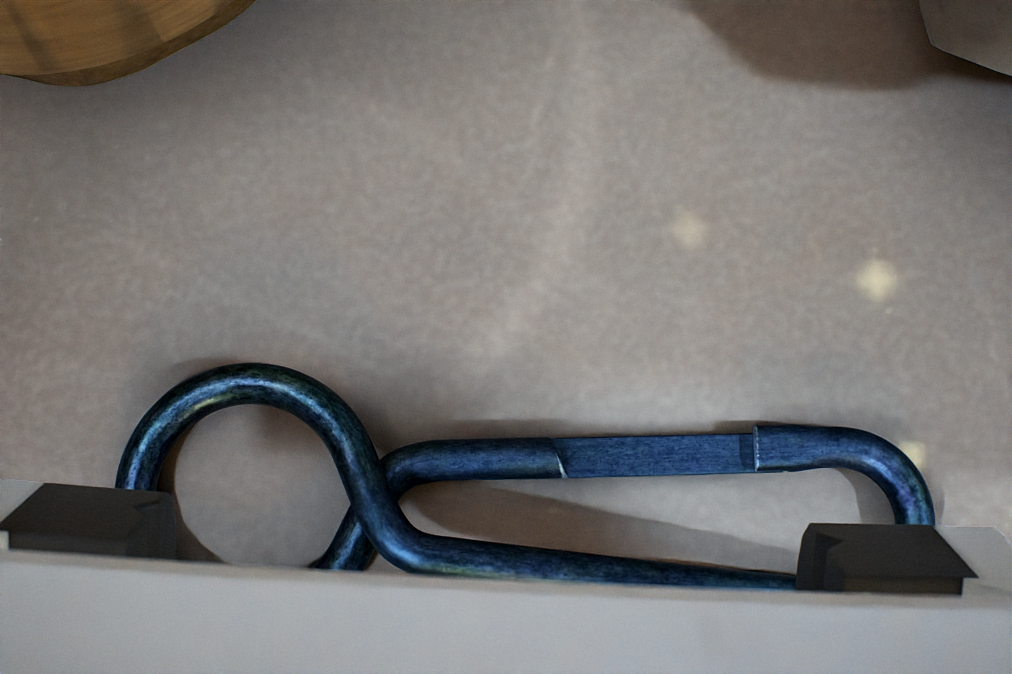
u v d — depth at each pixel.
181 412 0.162
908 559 0.117
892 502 0.163
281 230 0.171
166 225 0.171
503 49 0.176
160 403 0.162
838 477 0.166
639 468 0.164
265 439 0.166
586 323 0.169
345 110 0.174
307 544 0.164
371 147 0.173
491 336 0.169
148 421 0.162
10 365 0.167
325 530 0.164
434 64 0.175
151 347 0.168
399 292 0.170
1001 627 0.072
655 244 0.171
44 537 0.112
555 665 0.066
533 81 0.175
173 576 0.074
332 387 0.167
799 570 0.129
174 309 0.169
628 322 0.169
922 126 0.175
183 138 0.173
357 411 0.167
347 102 0.174
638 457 0.164
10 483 0.125
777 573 0.164
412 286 0.170
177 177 0.172
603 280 0.170
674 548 0.164
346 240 0.171
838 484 0.166
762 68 0.176
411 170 0.173
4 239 0.170
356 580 0.077
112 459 0.165
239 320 0.169
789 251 0.172
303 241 0.171
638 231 0.172
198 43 0.175
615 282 0.170
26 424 0.166
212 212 0.171
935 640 0.071
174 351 0.168
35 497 0.121
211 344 0.168
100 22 0.151
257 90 0.174
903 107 0.175
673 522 0.165
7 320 0.168
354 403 0.167
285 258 0.170
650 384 0.168
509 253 0.171
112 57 0.158
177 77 0.175
